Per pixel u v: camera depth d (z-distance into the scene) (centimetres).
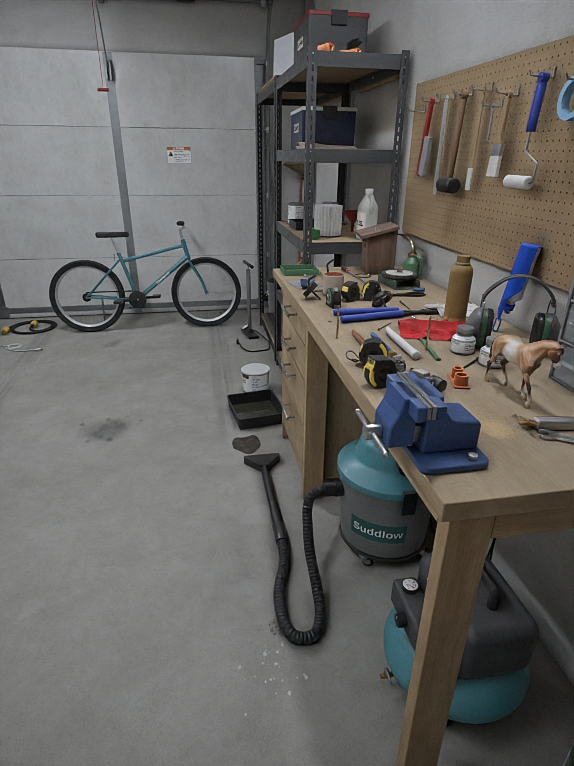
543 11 138.8
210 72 407.5
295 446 232.5
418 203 218.0
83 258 450.0
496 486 81.7
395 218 250.6
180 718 135.4
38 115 398.7
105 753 127.3
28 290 452.8
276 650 154.3
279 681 145.2
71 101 398.8
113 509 214.7
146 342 405.8
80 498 221.4
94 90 398.5
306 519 178.7
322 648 155.1
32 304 458.4
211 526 205.5
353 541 185.8
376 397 111.5
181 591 174.8
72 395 315.5
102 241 446.8
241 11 398.0
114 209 437.6
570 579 143.1
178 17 392.4
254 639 157.7
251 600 171.5
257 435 272.7
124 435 271.3
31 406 301.3
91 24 384.5
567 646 146.3
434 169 201.6
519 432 97.8
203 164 435.1
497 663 123.6
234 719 135.3
